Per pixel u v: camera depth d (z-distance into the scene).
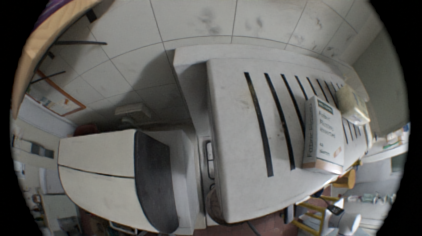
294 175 0.116
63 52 0.105
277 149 0.129
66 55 0.119
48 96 0.176
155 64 0.270
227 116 0.143
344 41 0.142
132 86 0.329
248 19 0.174
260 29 0.195
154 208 0.173
